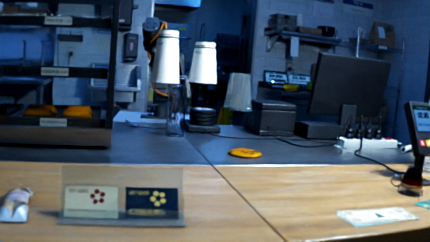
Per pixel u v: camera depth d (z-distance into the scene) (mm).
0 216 555
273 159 1125
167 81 1143
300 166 1063
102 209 612
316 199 790
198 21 7608
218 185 844
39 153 978
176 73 1159
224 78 7187
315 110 1504
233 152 1137
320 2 3971
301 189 854
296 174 977
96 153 1035
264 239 585
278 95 3461
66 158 956
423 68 3563
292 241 583
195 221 638
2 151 958
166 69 1139
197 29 7633
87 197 614
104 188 626
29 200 626
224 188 826
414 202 791
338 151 1307
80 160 950
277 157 1154
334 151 1302
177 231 593
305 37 3656
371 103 1555
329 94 1491
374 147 1409
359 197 815
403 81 3864
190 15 7547
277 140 1432
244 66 4069
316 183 907
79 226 573
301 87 3904
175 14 7471
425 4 3479
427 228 653
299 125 1556
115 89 3245
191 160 1045
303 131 1522
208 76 1173
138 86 3299
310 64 4070
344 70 1465
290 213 703
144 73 3664
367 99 1542
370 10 4141
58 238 524
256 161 1087
